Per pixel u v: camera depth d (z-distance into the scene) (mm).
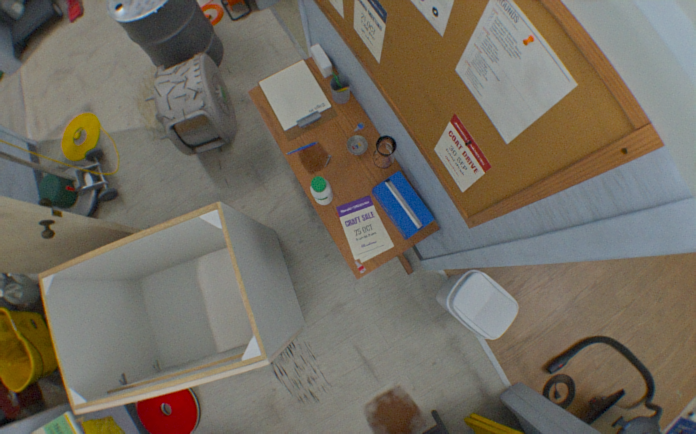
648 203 375
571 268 2063
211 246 1776
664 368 1968
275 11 2293
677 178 316
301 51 2246
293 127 1375
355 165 1358
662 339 1996
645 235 390
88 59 2262
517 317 2024
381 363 1990
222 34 2272
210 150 2155
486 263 1025
